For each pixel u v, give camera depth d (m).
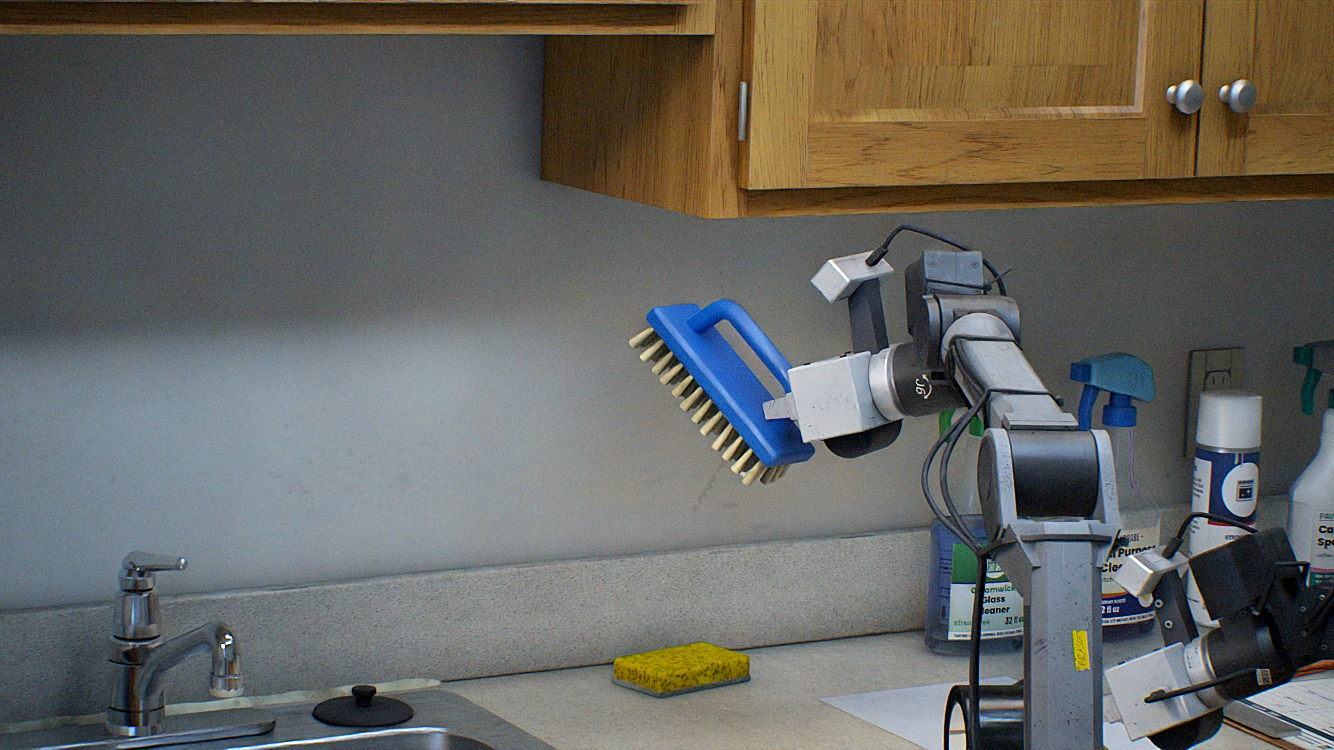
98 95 2.736
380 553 2.936
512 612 2.990
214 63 2.783
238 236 2.819
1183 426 3.377
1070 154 2.846
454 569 2.976
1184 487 3.390
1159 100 2.885
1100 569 2.160
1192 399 3.371
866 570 3.181
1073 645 2.147
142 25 2.425
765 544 3.121
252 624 2.861
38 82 2.708
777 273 3.099
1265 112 2.949
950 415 3.100
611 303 3.014
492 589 2.976
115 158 2.752
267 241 2.833
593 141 2.863
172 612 2.822
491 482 2.981
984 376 2.327
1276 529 2.536
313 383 2.876
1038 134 2.825
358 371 2.896
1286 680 2.526
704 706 2.917
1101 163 2.864
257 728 2.763
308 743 2.757
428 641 2.952
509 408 2.978
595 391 3.020
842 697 2.962
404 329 2.912
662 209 3.025
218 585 2.861
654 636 3.071
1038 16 2.807
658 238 3.028
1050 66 2.822
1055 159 2.839
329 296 2.871
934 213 3.179
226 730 2.749
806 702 2.943
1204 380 3.376
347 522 2.914
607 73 2.835
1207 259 3.358
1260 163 2.954
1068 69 2.833
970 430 3.122
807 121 2.705
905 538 3.198
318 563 2.906
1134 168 2.883
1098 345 3.305
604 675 3.013
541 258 2.970
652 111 2.768
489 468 2.978
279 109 2.819
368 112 2.861
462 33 2.557
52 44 2.709
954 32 2.766
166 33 2.436
